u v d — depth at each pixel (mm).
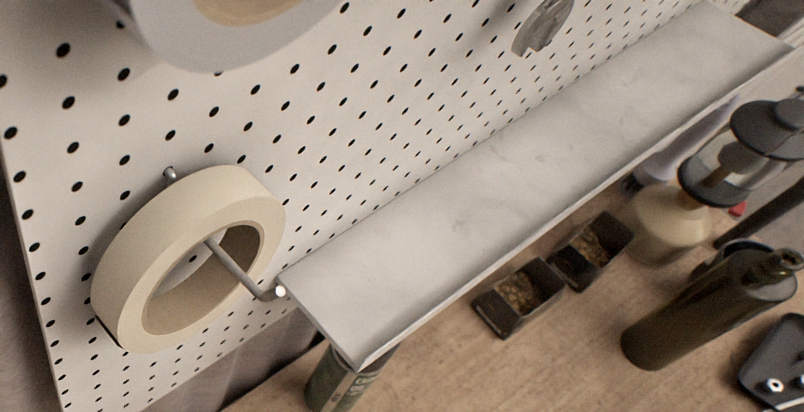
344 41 335
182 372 605
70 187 303
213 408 888
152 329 380
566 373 883
